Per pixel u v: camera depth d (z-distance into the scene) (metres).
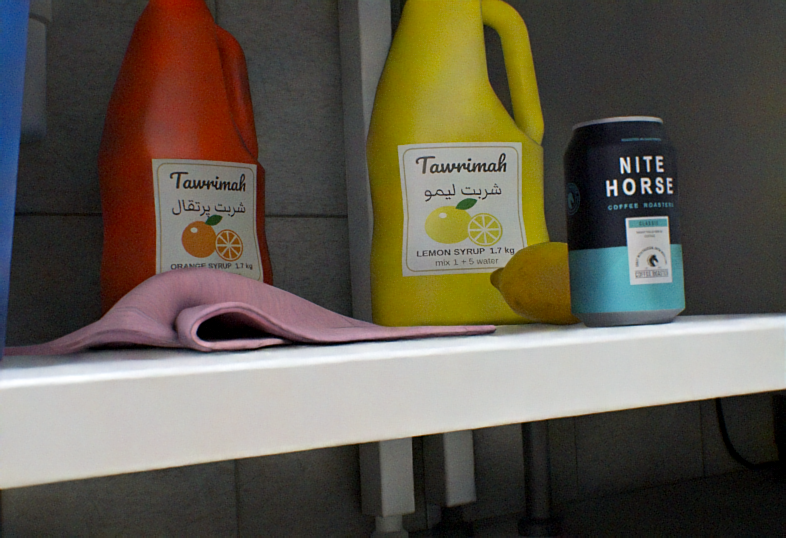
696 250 0.901
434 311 0.763
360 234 1.073
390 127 0.776
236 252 0.813
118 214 0.789
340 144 1.113
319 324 0.678
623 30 0.957
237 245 0.815
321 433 0.387
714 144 0.886
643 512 1.187
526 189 0.790
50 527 0.931
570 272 0.613
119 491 0.966
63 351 0.579
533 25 1.043
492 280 0.702
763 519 1.120
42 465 0.333
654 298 0.587
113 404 0.346
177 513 0.995
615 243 0.589
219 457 0.366
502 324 0.776
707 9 0.889
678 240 0.601
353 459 1.101
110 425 0.345
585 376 0.459
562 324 0.681
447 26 0.787
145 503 0.979
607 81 0.972
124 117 0.790
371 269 0.797
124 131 0.787
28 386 0.332
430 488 1.111
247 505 1.034
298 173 1.084
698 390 0.497
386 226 0.780
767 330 0.526
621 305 0.587
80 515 0.946
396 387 0.406
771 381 0.525
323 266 1.094
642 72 0.942
